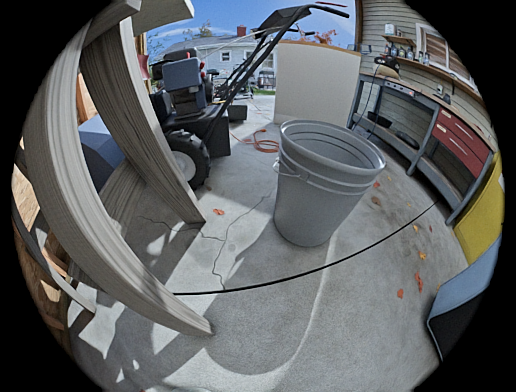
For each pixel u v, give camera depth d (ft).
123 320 0.811
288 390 0.514
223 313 1.136
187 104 1.897
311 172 0.936
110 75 0.249
